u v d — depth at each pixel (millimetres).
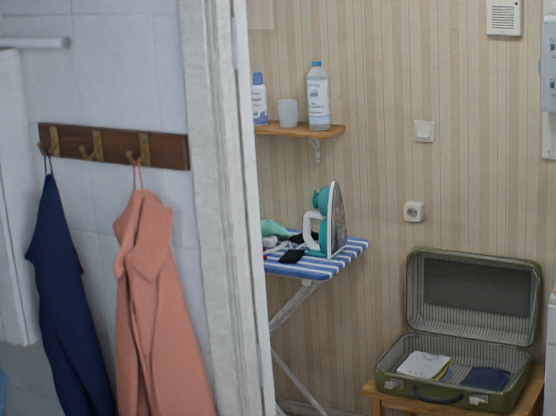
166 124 1925
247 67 1938
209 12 1804
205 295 1994
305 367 3826
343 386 3771
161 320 1967
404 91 3292
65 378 2121
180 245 2000
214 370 2046
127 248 1926
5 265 2081
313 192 3569
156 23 1866
